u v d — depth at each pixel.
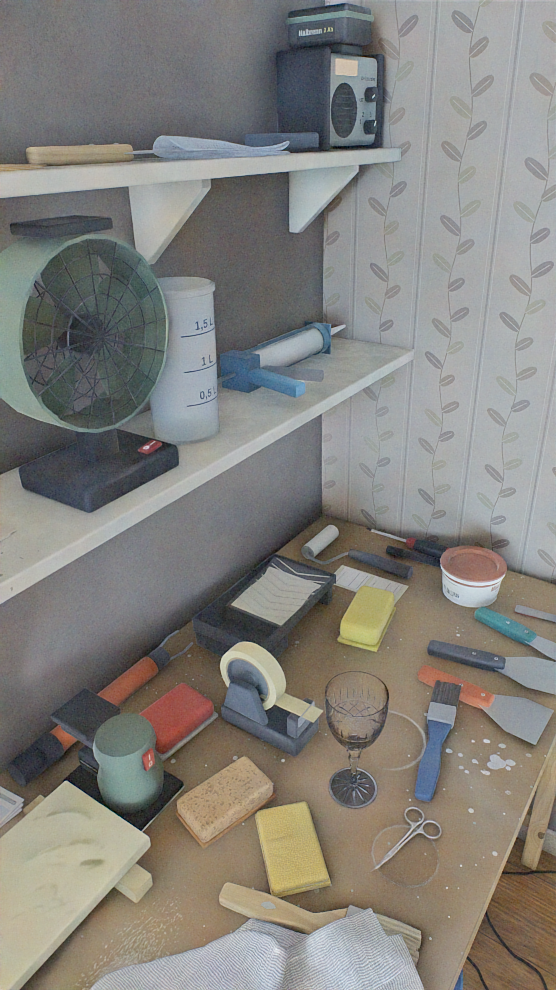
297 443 1.434
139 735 0.857
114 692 1.035
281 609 1.196
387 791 0.907
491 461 1.310
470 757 0.953
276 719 0.983
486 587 1.228
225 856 0.830
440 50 1.076
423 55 1.093
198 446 0.908
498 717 1.005
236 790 0.878
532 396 1.214
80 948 0.739
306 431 1.452
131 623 1.131
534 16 0.990
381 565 1.353
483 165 1.108
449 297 1.227
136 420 0.997
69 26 0.776
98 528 0.722
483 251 1.162
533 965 1.408
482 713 1.025
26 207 0.788
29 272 0.649
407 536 1.494
